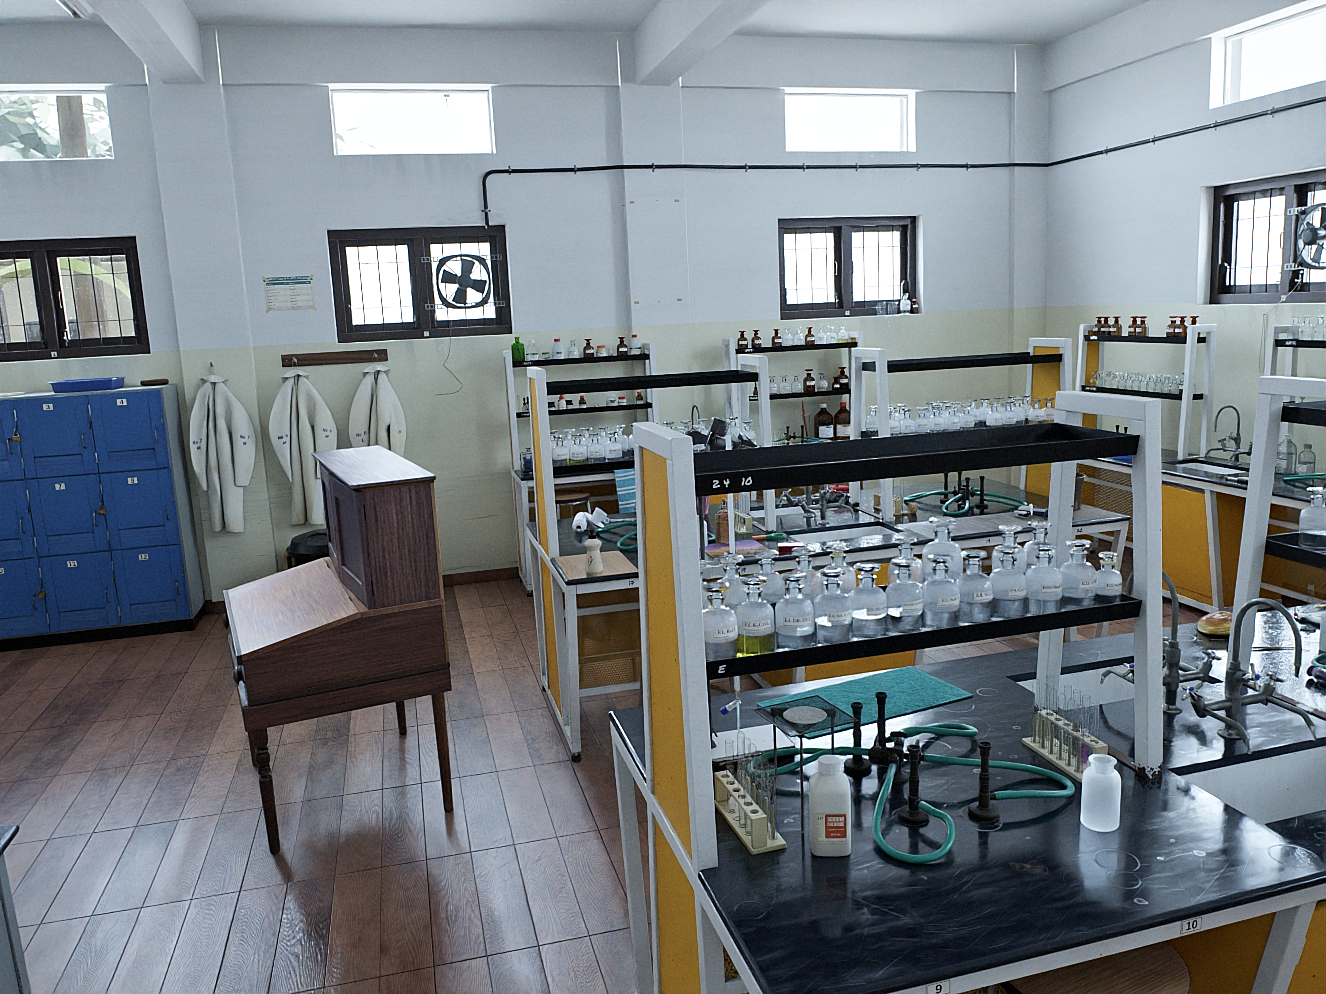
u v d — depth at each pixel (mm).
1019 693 2524
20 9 5414
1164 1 6178
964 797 2012
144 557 5963
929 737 2297
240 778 4078
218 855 3480
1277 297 5774
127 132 5952
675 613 1820
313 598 3700
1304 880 1669
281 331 6363
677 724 1882
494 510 6908
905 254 7565
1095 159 7013
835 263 7435
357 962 2860
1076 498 4576
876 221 7407
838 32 6793
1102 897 1652
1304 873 1684
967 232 7506
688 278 6942
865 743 2283
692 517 1737
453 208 6517
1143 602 2011
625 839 2499
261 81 6044
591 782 3915
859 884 1728
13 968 2051
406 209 6442
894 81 7101
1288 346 5116
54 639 5938
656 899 2205
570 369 6889
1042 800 1983
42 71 5731
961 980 1526
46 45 5715
